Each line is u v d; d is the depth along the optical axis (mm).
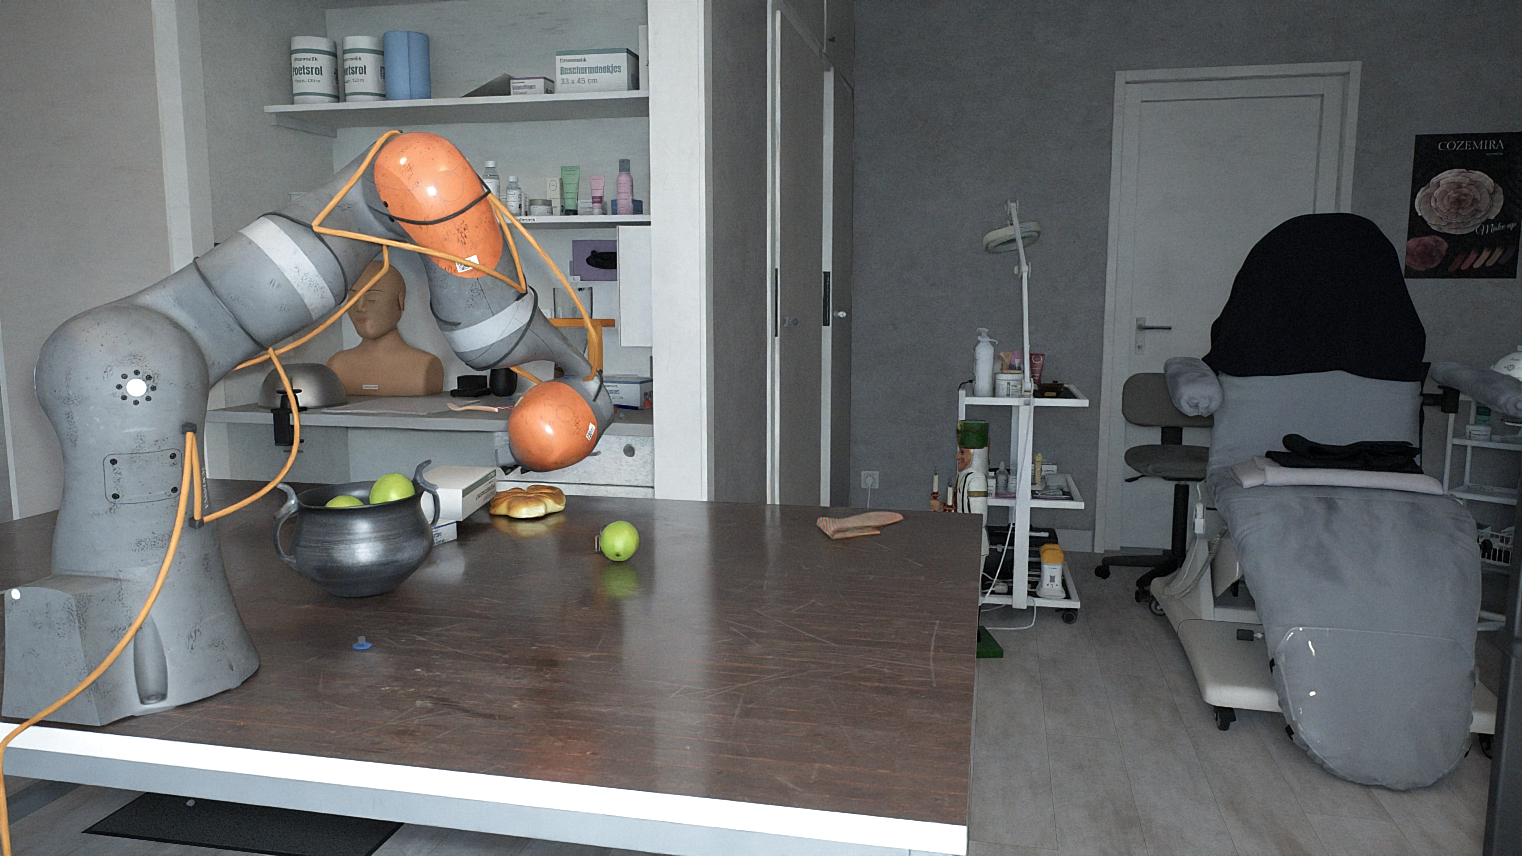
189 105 2737
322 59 3040
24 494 2966
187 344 1194
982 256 4851
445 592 1622
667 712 1168
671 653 1354
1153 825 2430
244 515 2161
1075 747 2839
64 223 2820
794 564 1784
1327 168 4536
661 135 2447
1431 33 4342
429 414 2743
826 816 949
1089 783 2634
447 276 1369
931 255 4900
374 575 1545
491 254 1381
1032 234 4219
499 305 1422
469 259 1359
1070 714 3057
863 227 4952
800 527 2056
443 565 1778
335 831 2393
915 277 4930
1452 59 4338
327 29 3279
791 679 1265
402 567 1570
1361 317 3335
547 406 1504
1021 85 4717
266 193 3032
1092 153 4689
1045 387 4239
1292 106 4579
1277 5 4452
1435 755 2555
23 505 2972
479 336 1430
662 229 2476
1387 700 2622
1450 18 4320
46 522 2097
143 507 1160
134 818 2451
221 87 2846
